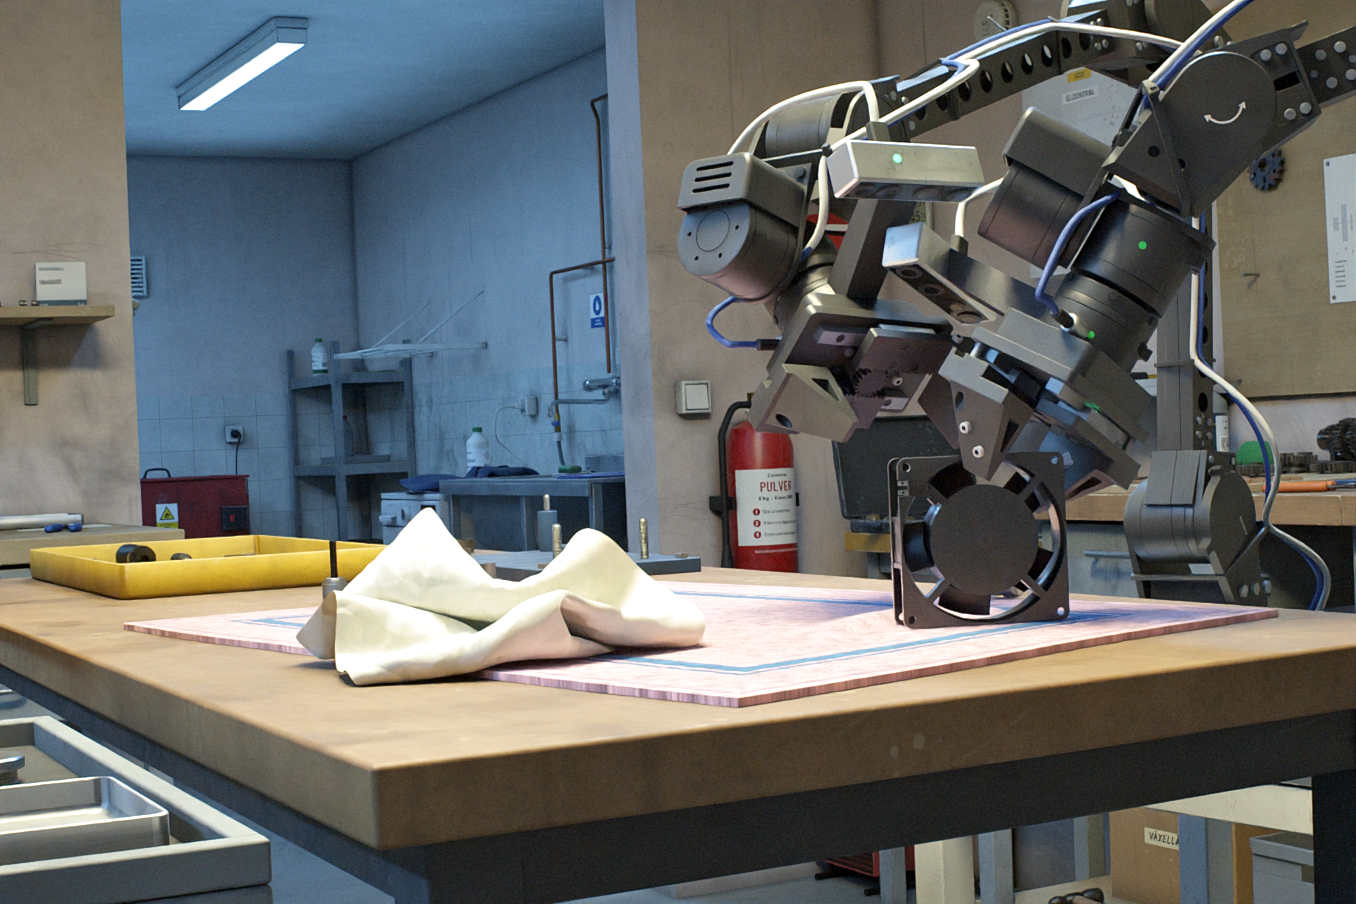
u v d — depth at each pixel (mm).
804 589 1377
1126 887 3314
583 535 1082
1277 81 1079
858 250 1157
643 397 4381
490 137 7923
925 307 4506
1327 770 982
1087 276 1097
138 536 3179
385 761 722
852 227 1161
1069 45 1435
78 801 845
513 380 7825
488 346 8033
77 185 3773
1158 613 1093
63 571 1825
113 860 694
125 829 748
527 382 7707
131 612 1485
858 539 4103
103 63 3798
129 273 3818
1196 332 1537
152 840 752
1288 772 969
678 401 4353
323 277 9346
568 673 939
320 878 4707
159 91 7411
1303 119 1038
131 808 811
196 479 8520
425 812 724
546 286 7513
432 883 757
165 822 757
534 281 7608
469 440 7628
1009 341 1054
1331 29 3377
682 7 4387
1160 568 1600
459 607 1039
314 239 9328
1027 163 1070
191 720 944
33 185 3735
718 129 4425
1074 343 1044
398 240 8892
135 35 6406
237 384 9149
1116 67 1518
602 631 991
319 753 769
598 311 7122
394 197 8914
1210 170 1037
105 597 1662
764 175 1170
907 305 1194
